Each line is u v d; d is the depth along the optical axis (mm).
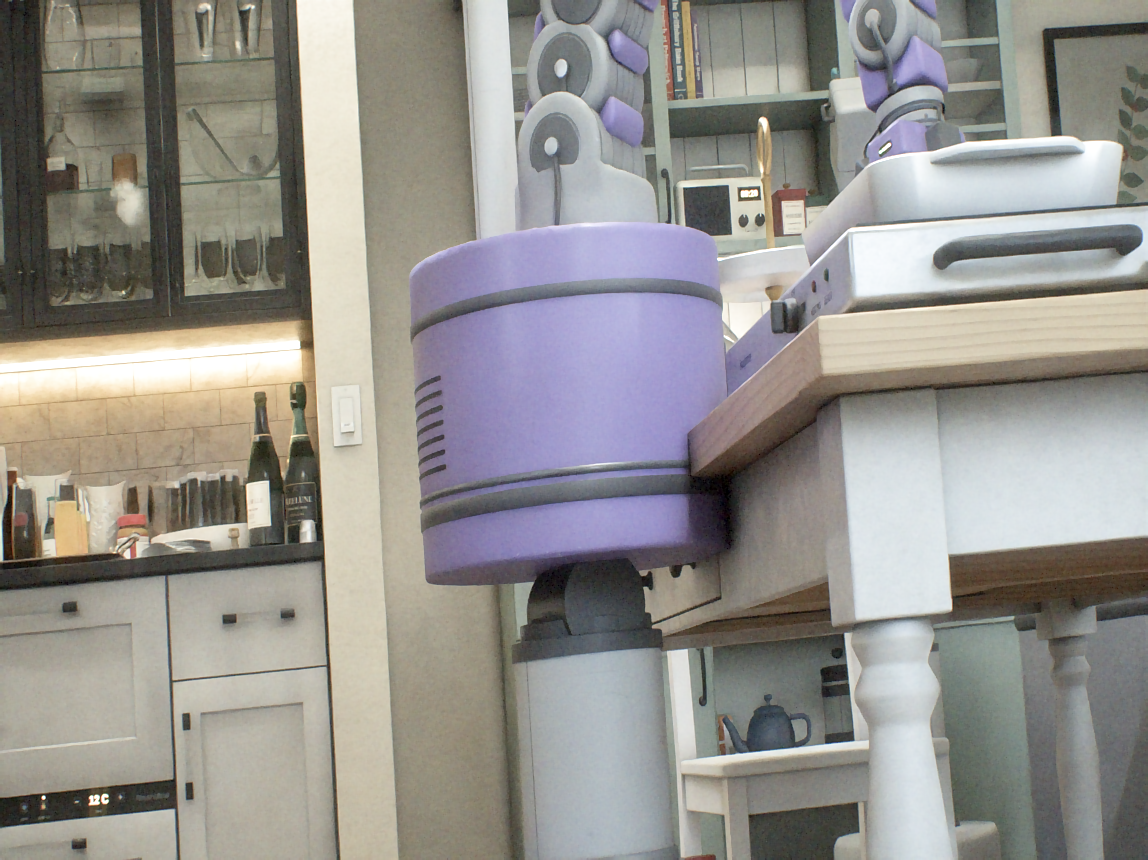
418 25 5757
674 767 5175
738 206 5583
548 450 2036
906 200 1656
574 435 2035
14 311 5217
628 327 2057
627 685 2113
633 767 2106
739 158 5803
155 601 4914
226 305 5285
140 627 4903
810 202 5639
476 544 2063
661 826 2124
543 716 2117
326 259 4996
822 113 5114
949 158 1644
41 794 5057
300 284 5314
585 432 2036
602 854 2087
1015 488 1635
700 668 5198
